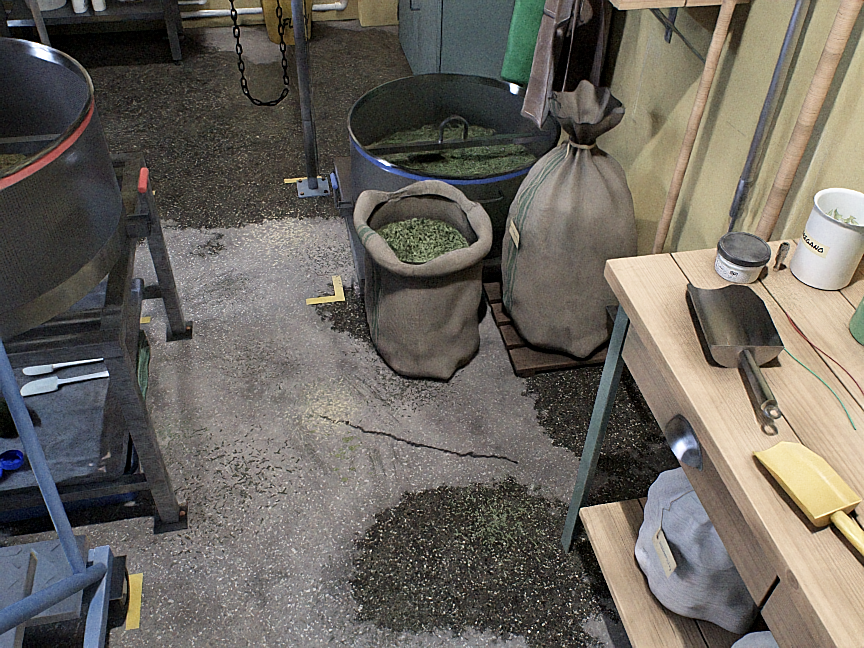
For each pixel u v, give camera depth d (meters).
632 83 2.253
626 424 2.201
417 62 3.457
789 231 1.628
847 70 1.411
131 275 1.705
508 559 1.879
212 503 1.975
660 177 2.153
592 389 2.297
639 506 1.764
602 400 1.541
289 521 1.942
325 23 4.237
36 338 1.514
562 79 2.538
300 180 3.061
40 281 1.501
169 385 2.266
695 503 1.456
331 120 3.447
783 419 1.106
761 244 1.324
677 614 1.576
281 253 2.737
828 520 0.970
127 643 1.706
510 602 1.799
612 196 2.066
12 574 1.279
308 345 2.402
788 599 0.995
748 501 1.007
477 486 2.033
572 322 2.213
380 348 2.311
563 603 1.800
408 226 2.268
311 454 2.096
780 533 0.968
